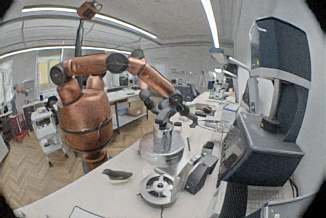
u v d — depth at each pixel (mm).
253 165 226
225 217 139
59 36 2394
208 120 862
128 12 2435
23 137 1390
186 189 320
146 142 238
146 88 695
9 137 997
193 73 5054
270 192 165
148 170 438
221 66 4473
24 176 545
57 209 143
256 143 243
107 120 644
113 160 478
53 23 1664
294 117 178
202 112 1205
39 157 1134
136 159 503
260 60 246
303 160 145
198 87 5315
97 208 222
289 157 147
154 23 3301
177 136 265
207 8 738
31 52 1638
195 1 1784
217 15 2215
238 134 383
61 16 1285
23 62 1455
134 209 250
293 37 107
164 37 4966
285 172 150
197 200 282
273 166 184
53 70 342
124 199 285
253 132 308
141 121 3245
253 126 354
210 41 4382
